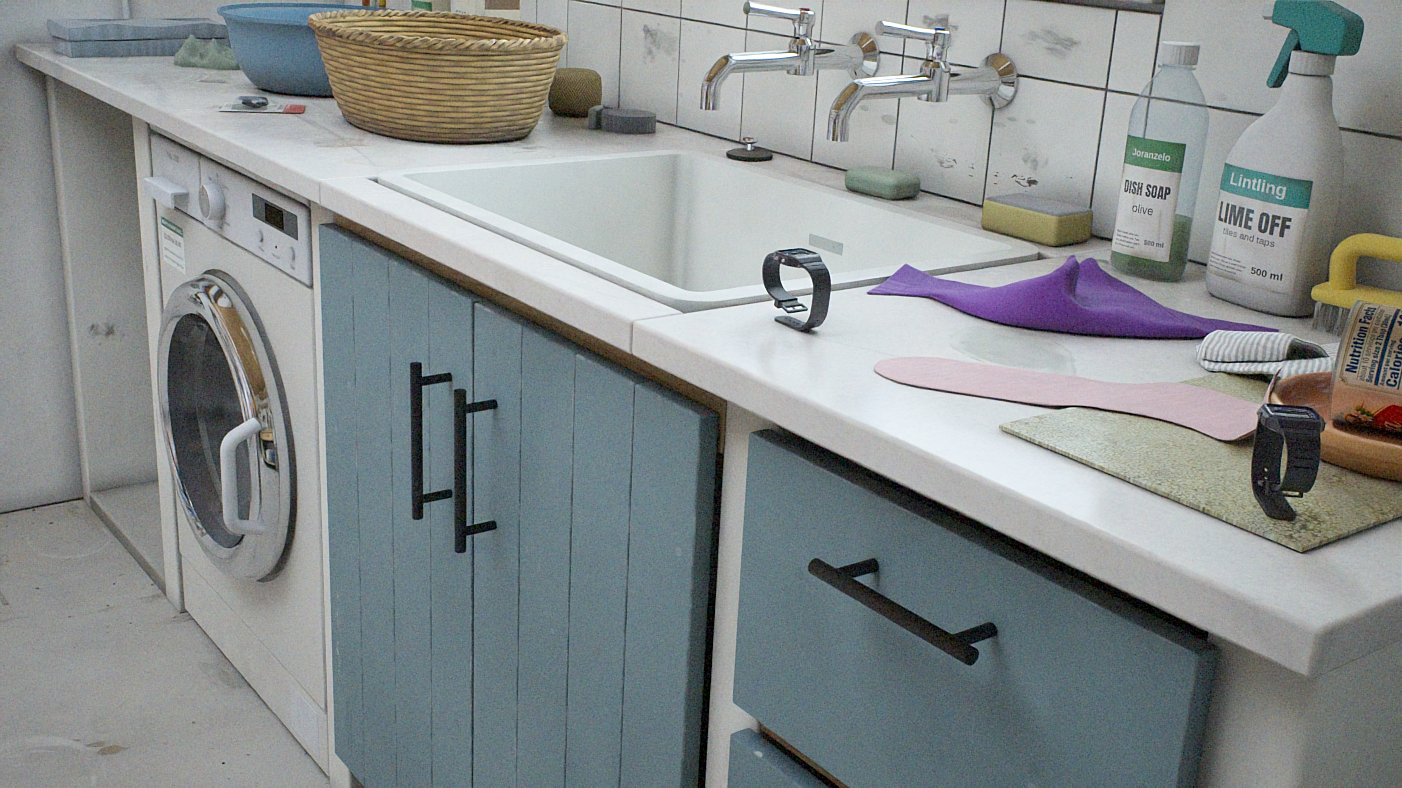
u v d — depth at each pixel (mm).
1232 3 1419
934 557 996
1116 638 881
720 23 2043
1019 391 1072
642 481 1272
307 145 1871
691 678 1267
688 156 1919
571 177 1836
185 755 2156
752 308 1256
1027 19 1616
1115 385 1091
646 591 1294
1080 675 908
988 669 971
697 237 1928
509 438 1454
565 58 2373
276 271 1954
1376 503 897
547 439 1394
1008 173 1670
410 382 1512
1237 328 1261
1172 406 1044
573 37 2344
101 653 2417
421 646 1700
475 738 1620
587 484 1347
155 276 2370
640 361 1285
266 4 2401
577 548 1379
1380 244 1235
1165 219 1393
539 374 1387
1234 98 1432
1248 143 1311
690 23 2097
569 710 1439
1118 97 1537
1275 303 1308
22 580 2644
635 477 1280
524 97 1934
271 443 1989
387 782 1845
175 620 2532
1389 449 914
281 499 2013
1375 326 962
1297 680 812
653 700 1312
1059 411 1029
